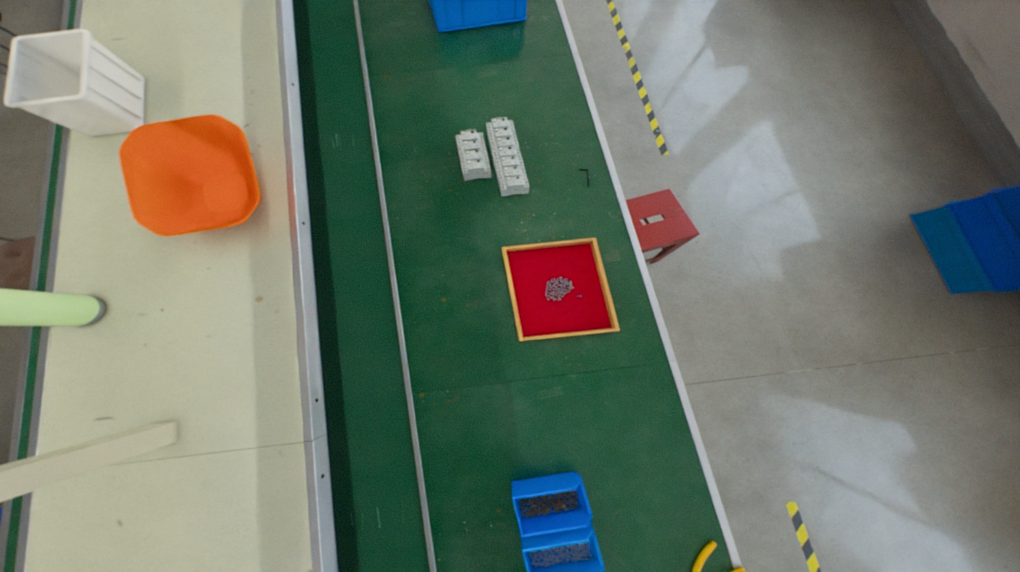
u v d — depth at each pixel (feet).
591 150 3.220
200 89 2.112
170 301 1.801
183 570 1.516
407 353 2.808
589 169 3.174
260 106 2.077
